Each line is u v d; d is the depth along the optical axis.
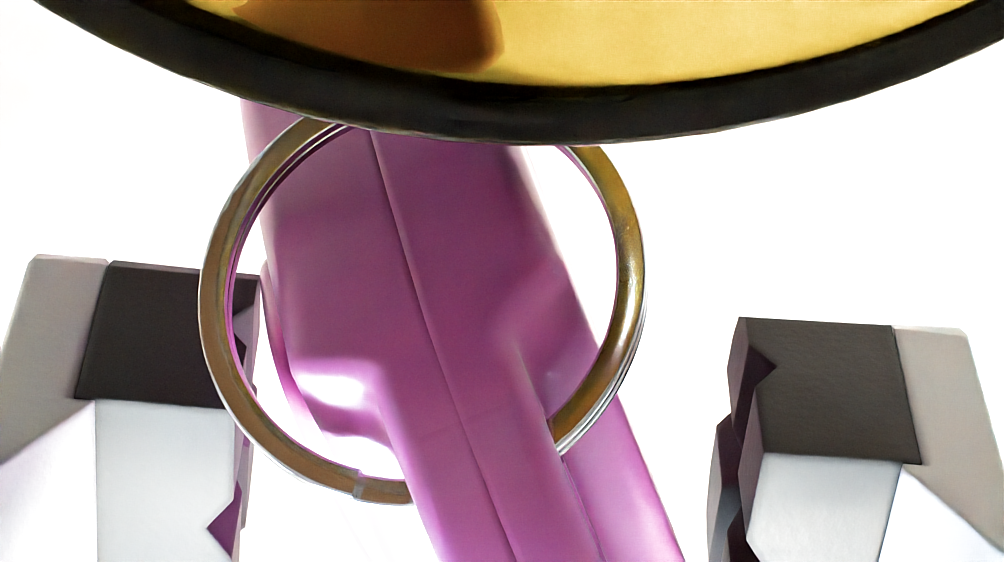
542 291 0.127
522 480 0.123
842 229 0.213
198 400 0.135
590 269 0.210
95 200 0.196
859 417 0.140
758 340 0.146
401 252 0.130
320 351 0.127
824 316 0.218
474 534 0.124
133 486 0.138
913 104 0.207
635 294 0.129
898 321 0.220
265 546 0.221
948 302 0.220
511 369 0.124
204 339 0.133
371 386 0.126
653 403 0.220
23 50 0.187
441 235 0.130
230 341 0.132
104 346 0.139
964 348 0.147
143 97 0.192
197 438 0.136
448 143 0.136
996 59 0.206
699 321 0.216
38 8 0.185
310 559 0.223
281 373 0.139
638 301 0.129
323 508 0.220
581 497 0.133
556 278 0.127
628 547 0.138
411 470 0.124
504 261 0.127
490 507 0.123
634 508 0.137
